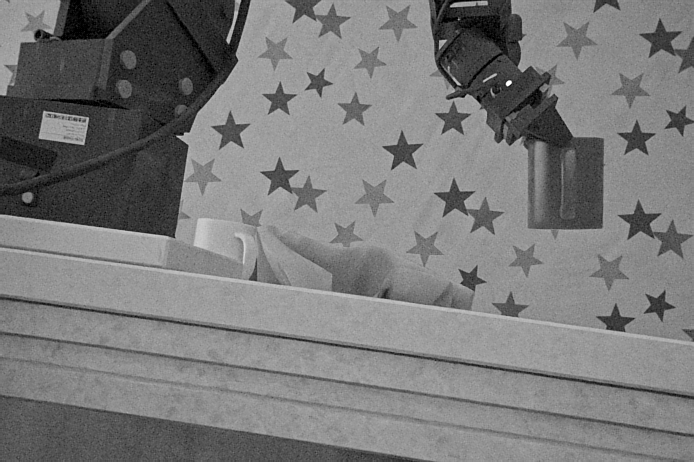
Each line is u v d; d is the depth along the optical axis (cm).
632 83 162.8
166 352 41.6
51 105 47.5
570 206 89.5
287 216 167.5
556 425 40.4
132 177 46.7
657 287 158.9
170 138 50.3
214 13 53.9
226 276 54.0
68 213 46.7
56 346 43.3
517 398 39.7
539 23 165.7
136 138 46.8
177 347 41.6
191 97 52.7
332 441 40.4
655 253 159.5
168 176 52.2
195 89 52.9
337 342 39.9
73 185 47.0
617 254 160.2
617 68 163.3
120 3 52.4
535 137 92.4
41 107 47.6
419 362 40.3
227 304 40.5
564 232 161.6
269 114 169.7
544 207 94.1
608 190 161.4
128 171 46.7
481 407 40.8
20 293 41.6
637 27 163.7
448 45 96.8
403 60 167.9
